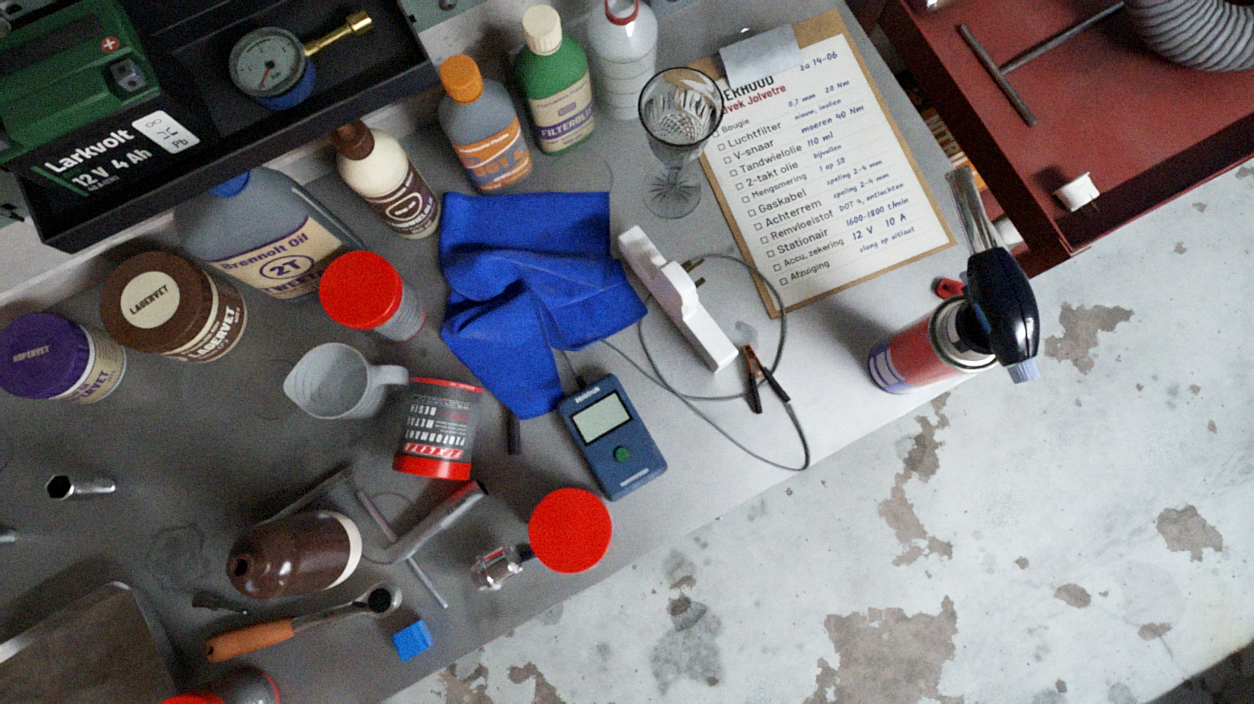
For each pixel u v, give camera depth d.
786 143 0.764
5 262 0.655
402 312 0.671
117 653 0.665
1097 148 0.881
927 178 0.759
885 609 1.533
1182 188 0.869
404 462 0.637
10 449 0.715
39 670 0.663
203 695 0.586
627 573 1.553
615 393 0.691
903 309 0.732
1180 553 1.549
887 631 1.525
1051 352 1.634
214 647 0.657
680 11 0.799
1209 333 1.638
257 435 0.715
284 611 0.684
